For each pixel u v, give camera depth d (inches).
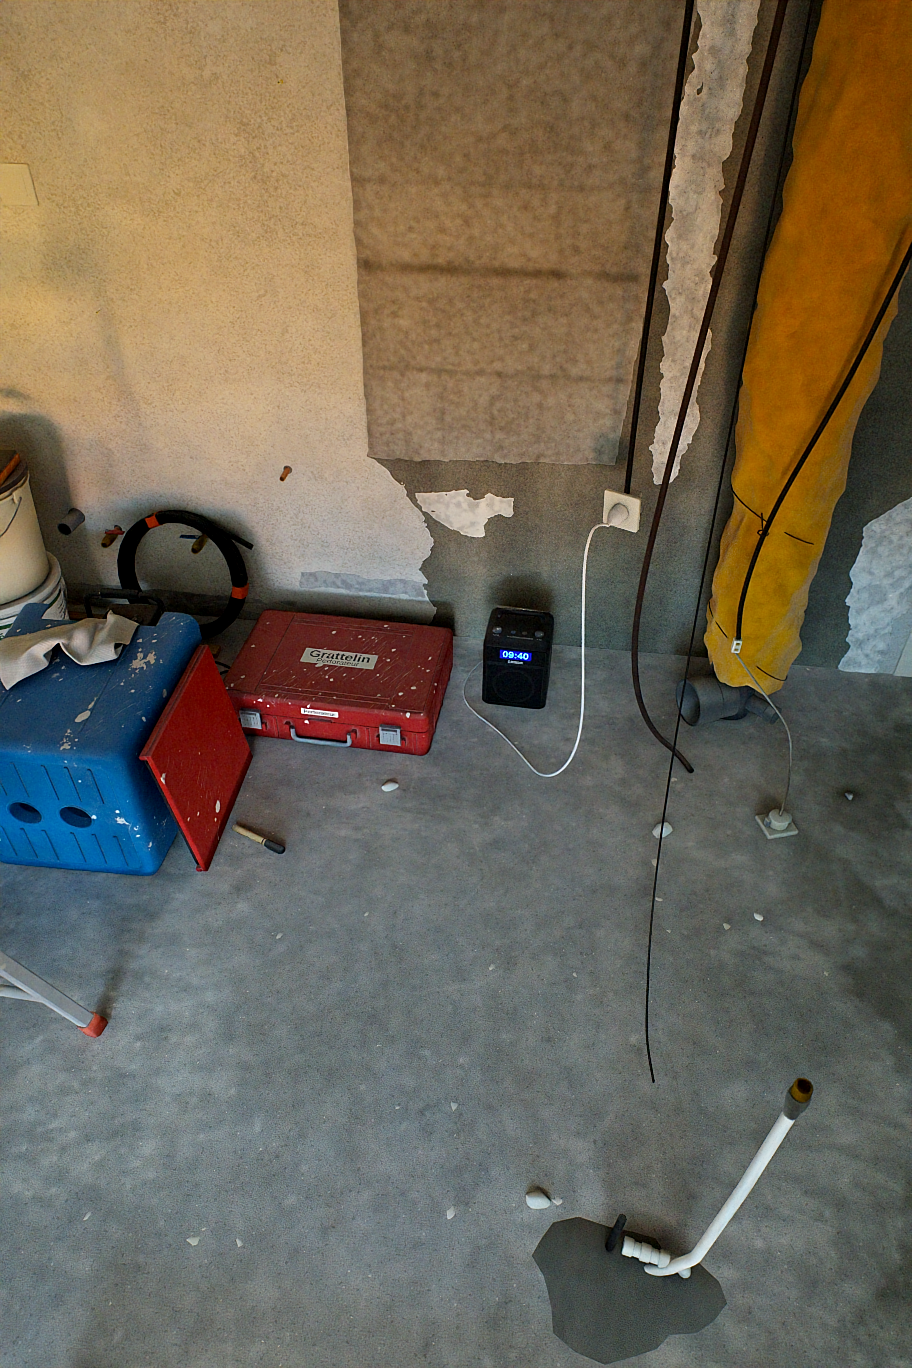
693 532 89.79
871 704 93.46
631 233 73.47
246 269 79.17
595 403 82.74
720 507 87.73
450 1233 55.46
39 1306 52.36
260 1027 65.66
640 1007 67.13
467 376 82.63
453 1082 62.67
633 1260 54.21
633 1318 51.99
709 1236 49.64
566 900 74.41
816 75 58.63
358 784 84.19
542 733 89.69
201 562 99.67
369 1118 60.74
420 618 100.69
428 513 92.24
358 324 80.95
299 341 82.62
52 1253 54.45
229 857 77.51
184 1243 54.92
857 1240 55.36
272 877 75.94
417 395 84.42
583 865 77.19
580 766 86.24
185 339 83.87
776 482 72.66
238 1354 50.70
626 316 77.58
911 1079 63.12
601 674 96.81
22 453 85.13
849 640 95.32
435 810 81.81
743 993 68.08
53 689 70.91
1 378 88.74
